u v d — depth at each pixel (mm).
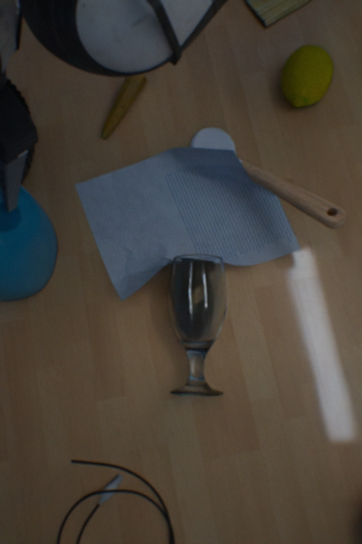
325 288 645
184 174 681
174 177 680
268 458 593
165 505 576
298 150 693
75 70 721
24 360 619
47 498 580
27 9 219
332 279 648
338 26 743
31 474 587
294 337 629
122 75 247
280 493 584
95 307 636
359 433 601
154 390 612
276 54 730
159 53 237
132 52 228
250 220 666
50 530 572
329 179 682
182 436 599
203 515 578
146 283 644
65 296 639
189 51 730
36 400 607
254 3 740
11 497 580
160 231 661
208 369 618
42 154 688
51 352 622
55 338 626
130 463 591
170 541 565
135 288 605
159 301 639
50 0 206
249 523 576
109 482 577
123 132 697
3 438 596
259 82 719
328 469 591
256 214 668
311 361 622
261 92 715
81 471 588
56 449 594
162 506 579
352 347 627
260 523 576
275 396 611
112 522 575
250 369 619
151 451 594
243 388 613
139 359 621
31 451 593
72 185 677
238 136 697
